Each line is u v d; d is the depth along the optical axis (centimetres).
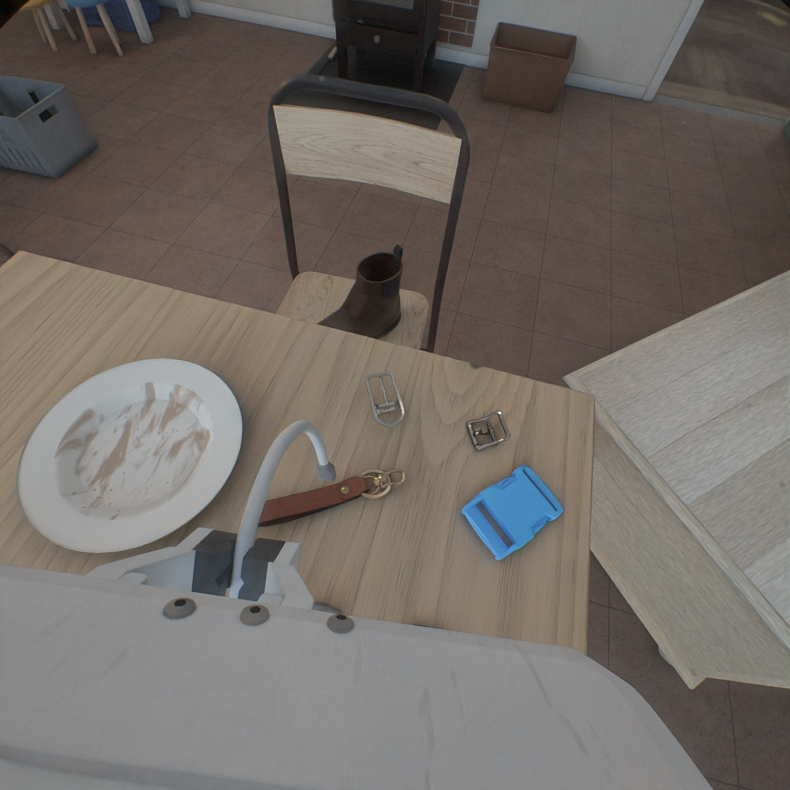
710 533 70.8
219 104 218.5
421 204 186.1
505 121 229.5
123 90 219.2
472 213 185.3
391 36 218.7
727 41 316.7
